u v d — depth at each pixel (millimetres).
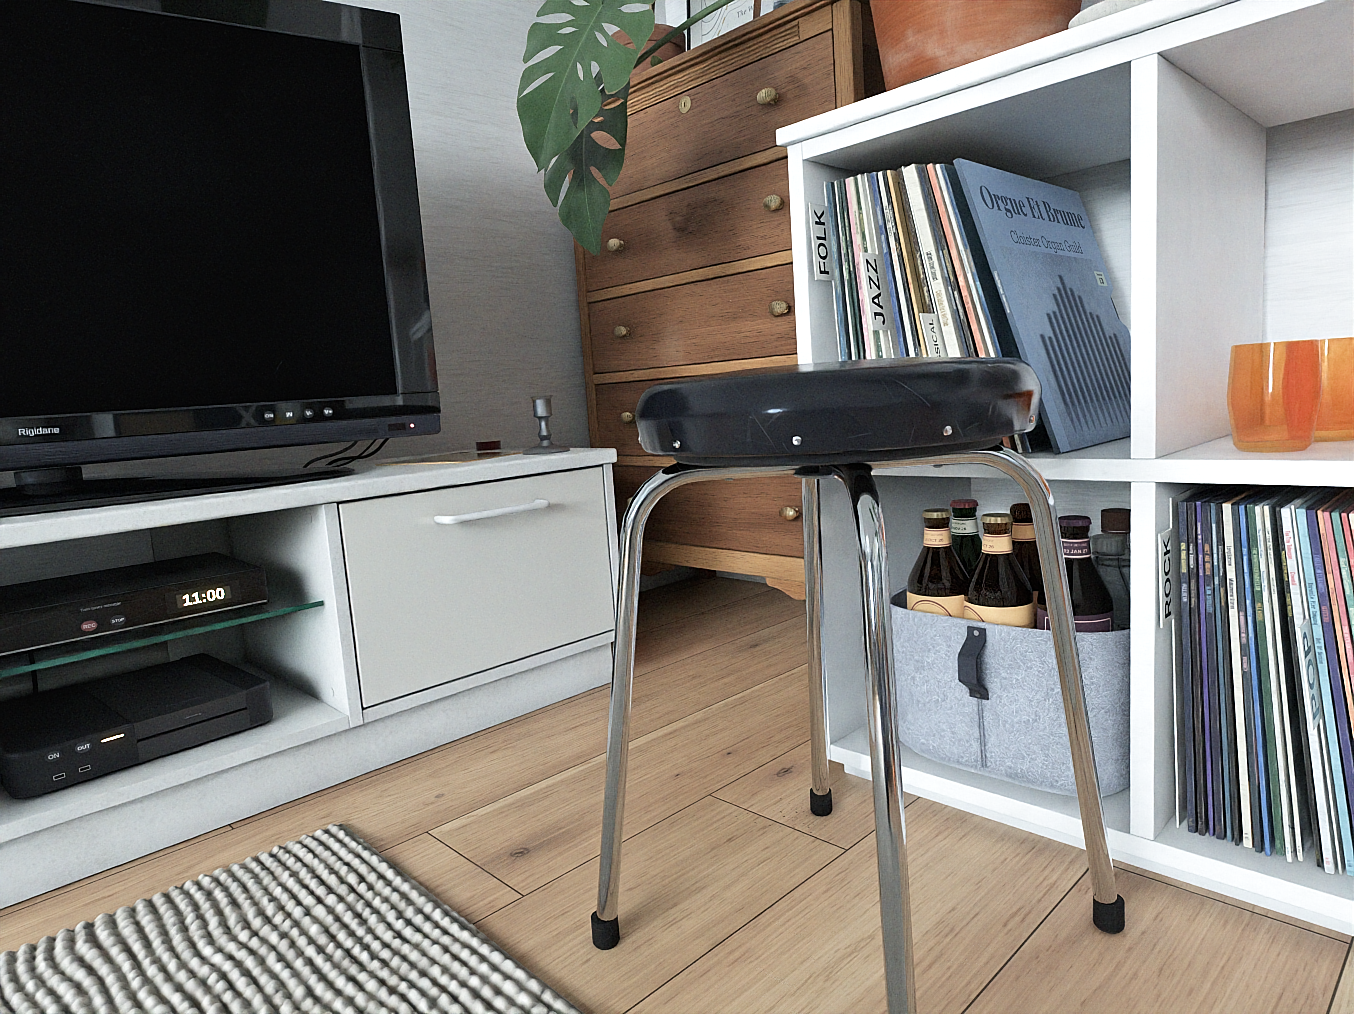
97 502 971
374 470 1272
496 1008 682
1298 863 733
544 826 980
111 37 1018
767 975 707
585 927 788
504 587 1279
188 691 1095
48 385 1009
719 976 710
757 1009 669
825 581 1017
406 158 1212
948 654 921
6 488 993
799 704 1297
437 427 1268
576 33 1161
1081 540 861
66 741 944
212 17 1071
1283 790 729
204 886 891
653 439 634
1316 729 707
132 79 1033
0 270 977
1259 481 683
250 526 1298
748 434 559
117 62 1023
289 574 1206
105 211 1027
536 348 1878
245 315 1118
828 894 812
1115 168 1093
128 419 1053
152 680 1153
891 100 852
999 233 872
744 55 1480
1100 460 768
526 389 1865
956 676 919
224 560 1174
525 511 1299
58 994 737
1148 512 746
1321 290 961
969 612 926
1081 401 893
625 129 1213
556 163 1351
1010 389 566
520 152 1826
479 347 1779
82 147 1011
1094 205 1117
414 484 1159
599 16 1138
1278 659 726
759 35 1453
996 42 873
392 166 1203
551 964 740
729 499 1658
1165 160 719
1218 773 768
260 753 1046
